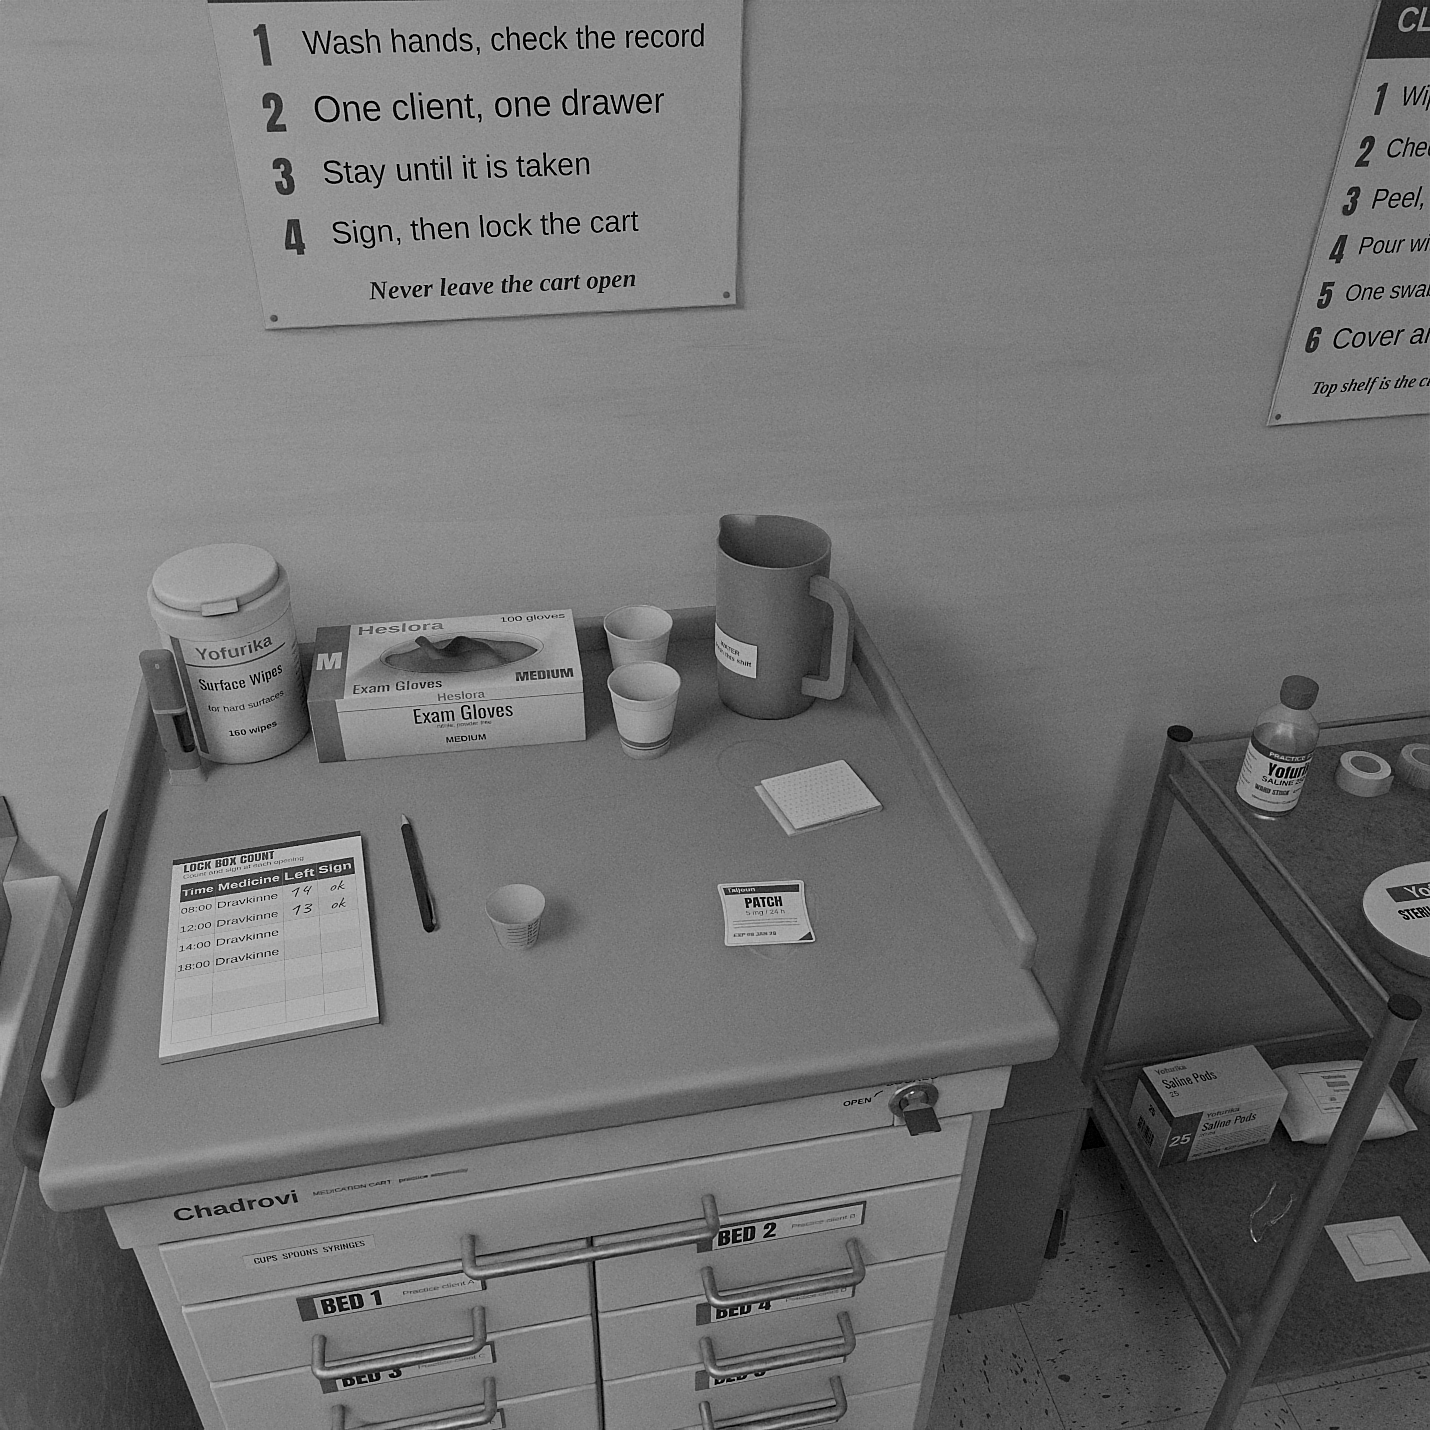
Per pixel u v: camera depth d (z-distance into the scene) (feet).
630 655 4.169
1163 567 5.009
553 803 3.849
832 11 3.702
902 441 4.496
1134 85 3.979
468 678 3.964
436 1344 3.502
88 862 4.009
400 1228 3.194
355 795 3.867
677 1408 3.913
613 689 3.980
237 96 3.513
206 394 3.954
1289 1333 5.046
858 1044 3.140
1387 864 4.529
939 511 4.679
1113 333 4.424
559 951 3.372
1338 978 4.098
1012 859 5.730
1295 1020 6.792
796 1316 3.759
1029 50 3.864
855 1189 3.471
